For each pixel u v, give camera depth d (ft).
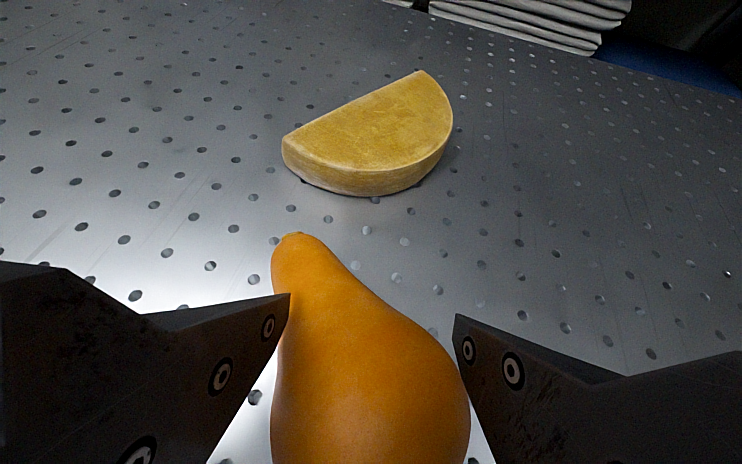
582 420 0.164
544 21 1.857
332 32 1.022
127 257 0.507
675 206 0.772
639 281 0.626
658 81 1.161
